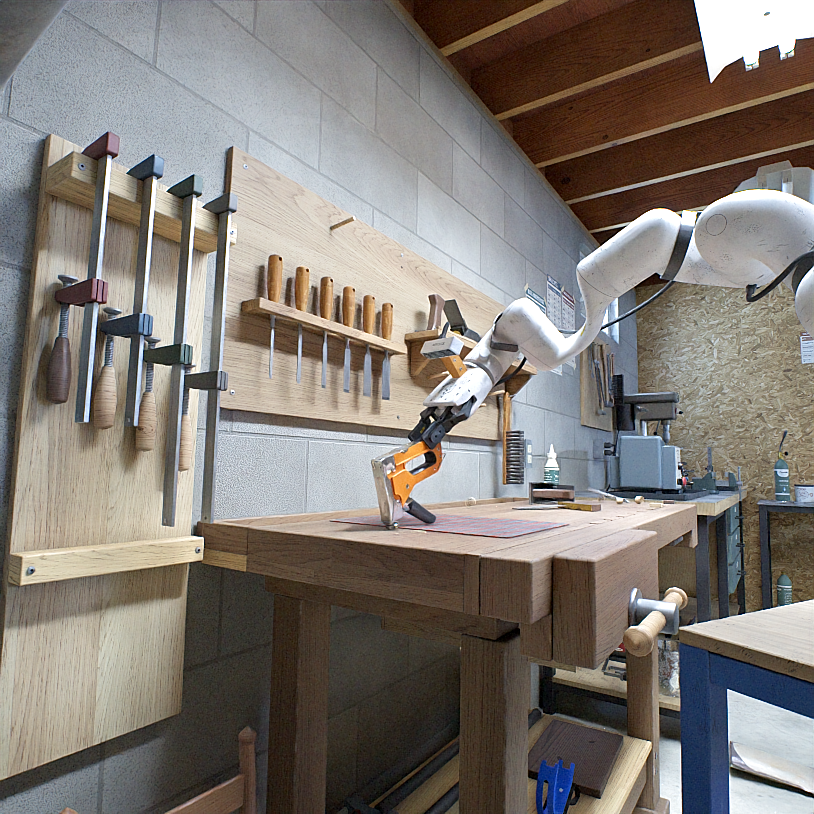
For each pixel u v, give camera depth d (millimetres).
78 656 772
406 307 1502
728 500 2322
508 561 627
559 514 1260
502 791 714
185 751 922
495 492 1948
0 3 407
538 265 2400
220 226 902
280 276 1071
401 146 1549
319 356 1211
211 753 963
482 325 1880
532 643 662
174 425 806
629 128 2204
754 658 526
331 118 1306
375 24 1471
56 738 742
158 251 902
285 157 1176
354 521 986
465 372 1008
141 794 855
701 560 1914
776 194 682
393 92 1528
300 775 927
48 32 790
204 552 936
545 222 2499
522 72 2046
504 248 2106
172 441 805
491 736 730
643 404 3196
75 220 795
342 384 1270
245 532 882
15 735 702
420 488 1553
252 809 770
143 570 857
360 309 1337
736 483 2574
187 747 925
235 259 1034
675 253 816
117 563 787
